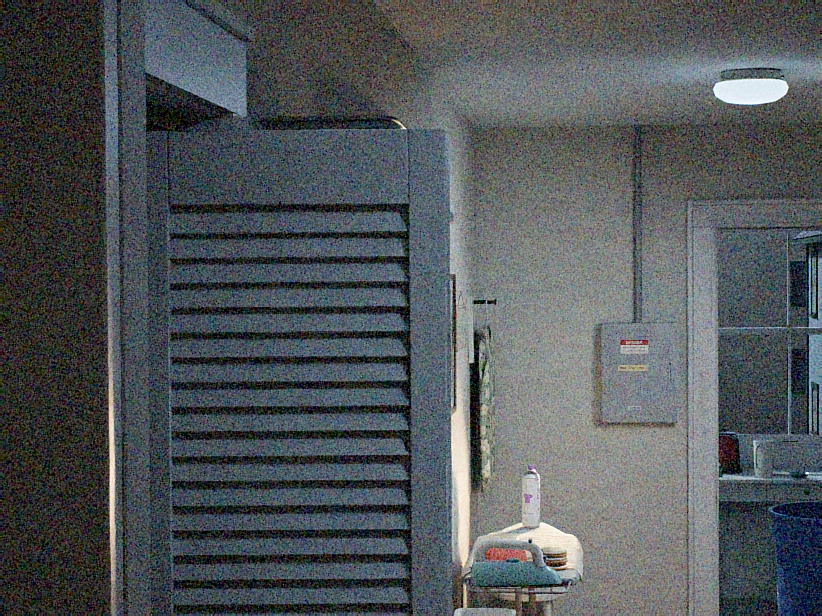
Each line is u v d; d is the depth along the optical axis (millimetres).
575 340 6715
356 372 1988
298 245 1987
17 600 599
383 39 3784
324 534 2000
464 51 4442
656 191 6665
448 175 2023
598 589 6728
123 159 628
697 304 6639
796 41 4298
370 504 1987
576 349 6715
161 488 1985
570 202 6704
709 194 6642
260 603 1990
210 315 1993
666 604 6698
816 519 7100
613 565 6719
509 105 5856
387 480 1990
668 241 6664
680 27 4040
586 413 6717
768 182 6615
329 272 1986
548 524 6744
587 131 6690
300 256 1981
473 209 6614
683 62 4706
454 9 3742
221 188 1976
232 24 2047
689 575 6656
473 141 6633
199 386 1997
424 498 1983
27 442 597
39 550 598
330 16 3018
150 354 1981
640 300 6631
